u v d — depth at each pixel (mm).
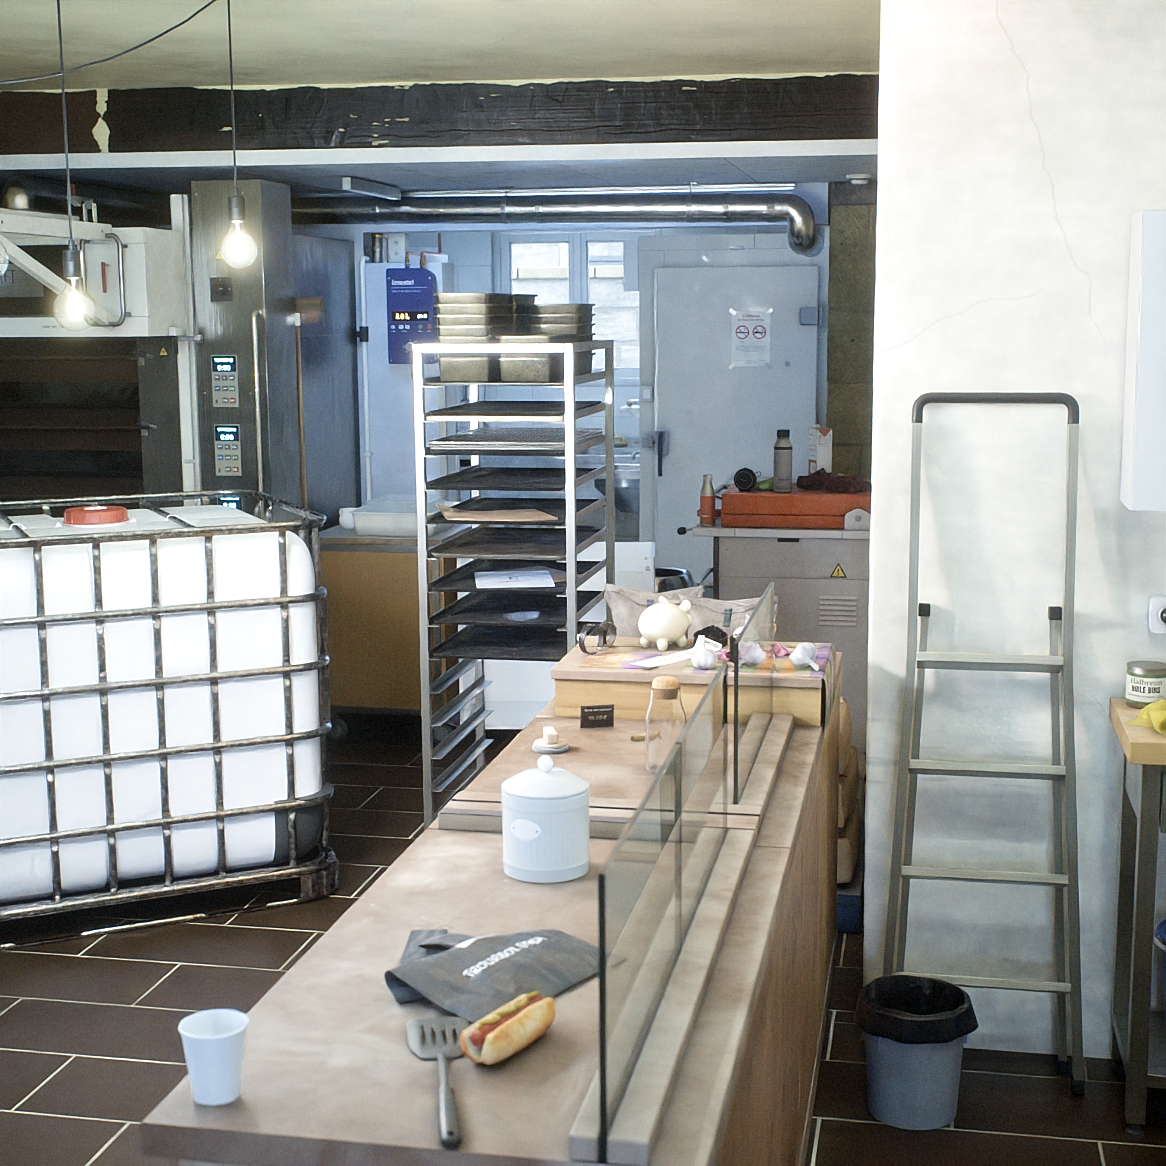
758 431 9272
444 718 5036
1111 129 3801
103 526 5244
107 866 5015
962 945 4156
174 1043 4256
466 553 4864
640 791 3224
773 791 3216
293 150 6174
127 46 5240
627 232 11175
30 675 4830
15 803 4861
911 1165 3621
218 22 4822
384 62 5616
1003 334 3916
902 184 3909
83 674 4893
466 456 10860
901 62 3868
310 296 7231
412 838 5899
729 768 3380
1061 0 3780
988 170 3866
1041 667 3904
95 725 4927
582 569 5280
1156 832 3614
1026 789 4067
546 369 4760
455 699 5209
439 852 2870
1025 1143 3712
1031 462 3948
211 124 6196
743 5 4616
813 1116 3845
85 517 5227
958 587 4024
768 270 9128
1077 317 3878
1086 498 3937
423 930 2494
